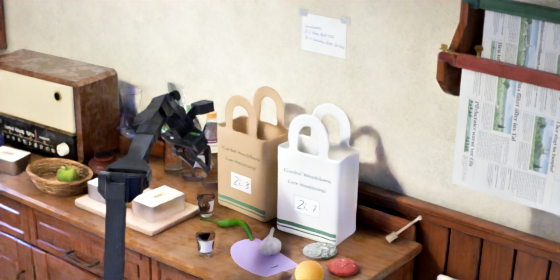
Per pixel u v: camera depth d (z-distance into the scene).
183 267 2.402
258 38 2.691
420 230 2.546
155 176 2.899
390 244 2.505
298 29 2.590
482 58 2.062
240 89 2.802
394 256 2.443
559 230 2.296
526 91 2.014
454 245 2.491
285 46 2.640
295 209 2.518
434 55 2.351
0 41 3.427
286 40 2.630
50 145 2.960
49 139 2.952
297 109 2.692
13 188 2.808
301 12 2.563
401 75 2.434
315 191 2.459
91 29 3.128
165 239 2.514
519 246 2.351
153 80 3.023
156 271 2.508
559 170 2.029
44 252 2.825
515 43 2.091
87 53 3.182
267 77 2.720
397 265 2.433
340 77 2.558
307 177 2.457
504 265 2.413
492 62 2.036
